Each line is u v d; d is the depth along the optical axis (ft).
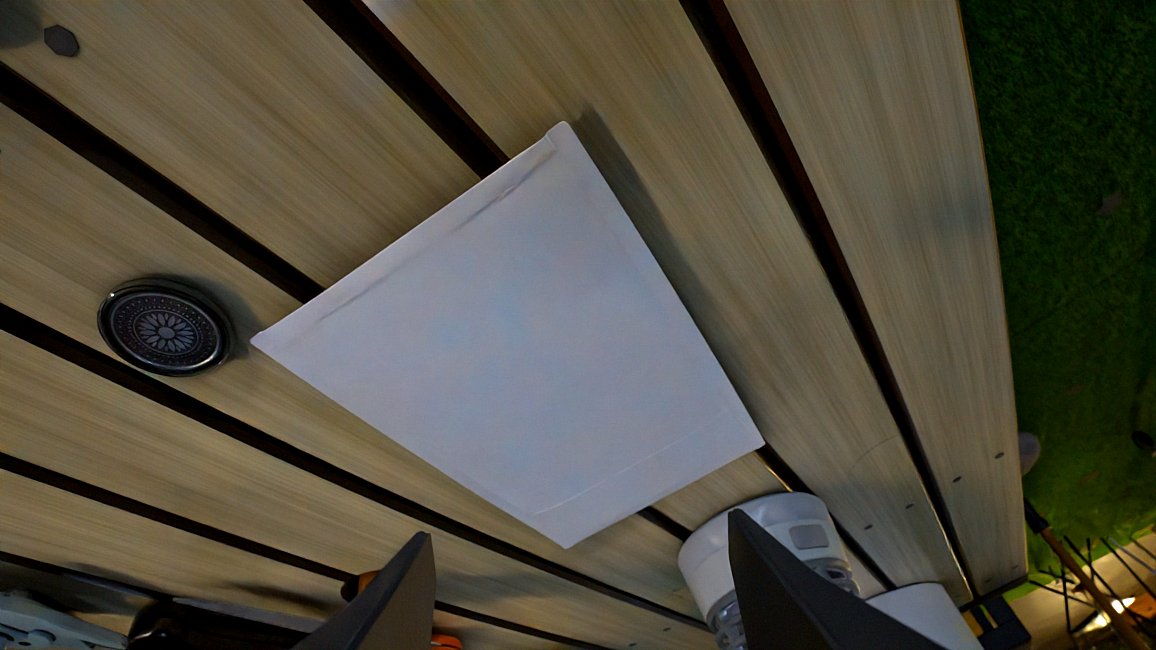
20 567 0.867
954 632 1.860
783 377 0.953
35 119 0.468
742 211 0.708
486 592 1.250
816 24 0.567
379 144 0.556
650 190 0.660
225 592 1.038
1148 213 4.697
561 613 1.418
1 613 0.808
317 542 0.986
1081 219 4.513
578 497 0.972
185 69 0.469
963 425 1.235
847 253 0.796
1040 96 3.613
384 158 0.566
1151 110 3.891
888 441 1.195
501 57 0.527
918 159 0.711
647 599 1.480
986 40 3.281
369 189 0.584
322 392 0.702
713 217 0.705
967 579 2.411
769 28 0.561
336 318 0.633
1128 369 6.630
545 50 0.532
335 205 0.587
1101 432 7.849
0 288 0.557
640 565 1.325
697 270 0.756
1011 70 3.433
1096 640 25.934
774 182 0.689
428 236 0.597
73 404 0.675
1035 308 5.245
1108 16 3.331
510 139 0.584
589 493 0.972
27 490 0.754
